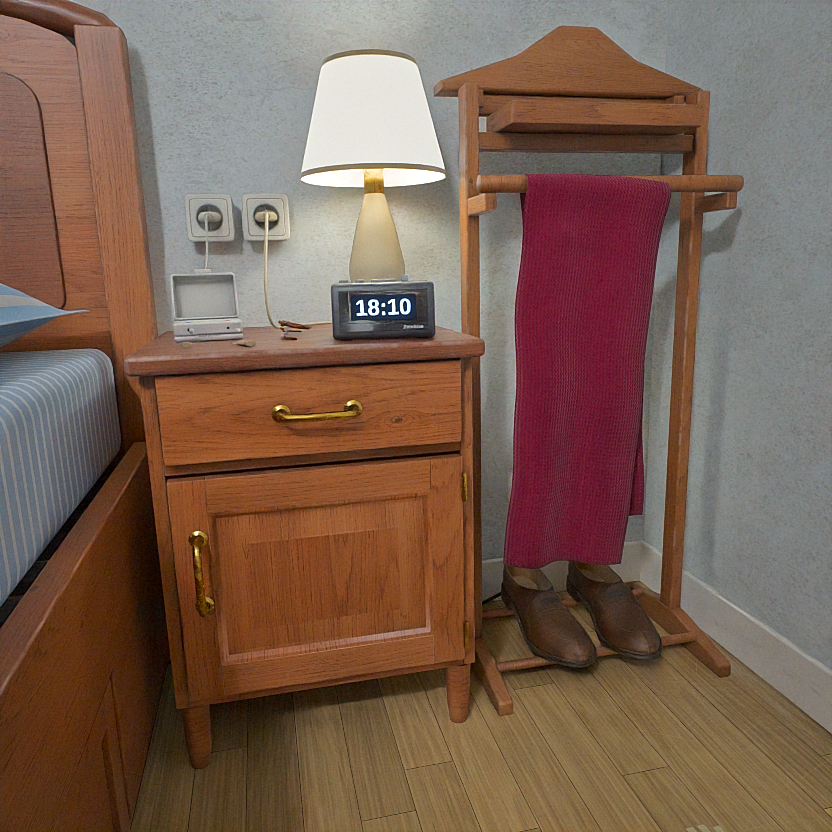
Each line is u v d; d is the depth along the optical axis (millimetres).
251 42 1102
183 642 880
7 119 994
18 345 1062
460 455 934
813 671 1001
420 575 943
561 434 1013
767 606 1102
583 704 1060
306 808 870
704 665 1153
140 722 877
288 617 905
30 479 659
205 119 1109
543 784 899
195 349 843
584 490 1051
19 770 470
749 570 1138
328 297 1210
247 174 1140
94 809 673
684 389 1158
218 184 1133
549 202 943
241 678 906
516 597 1226
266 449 853
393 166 946
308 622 914
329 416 823
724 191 1019
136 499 943
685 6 1194
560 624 1128
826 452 963
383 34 1144
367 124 944
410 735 1000
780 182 1010
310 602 908
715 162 1147
